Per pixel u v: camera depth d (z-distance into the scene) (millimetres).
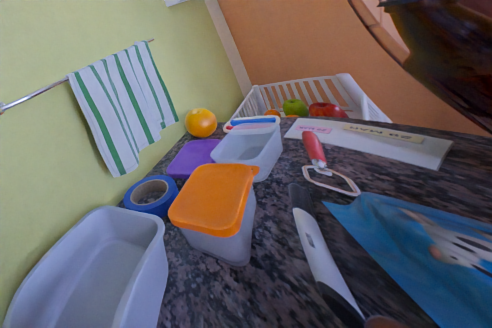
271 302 320
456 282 292
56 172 504
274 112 973
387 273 339
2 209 427
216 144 628
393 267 314
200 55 973
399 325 249
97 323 353
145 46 690
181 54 894
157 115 654
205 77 951
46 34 575
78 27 639
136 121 604
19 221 438
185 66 889
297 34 1019
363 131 512
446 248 294
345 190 411
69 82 525
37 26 567
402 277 309
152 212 469
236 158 552
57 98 549
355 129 519
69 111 558
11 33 525
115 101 563
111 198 564
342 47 947
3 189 437
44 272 390
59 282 397
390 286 332
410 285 306
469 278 285
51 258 401
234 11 1170
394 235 318
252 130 602
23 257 427
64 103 556
